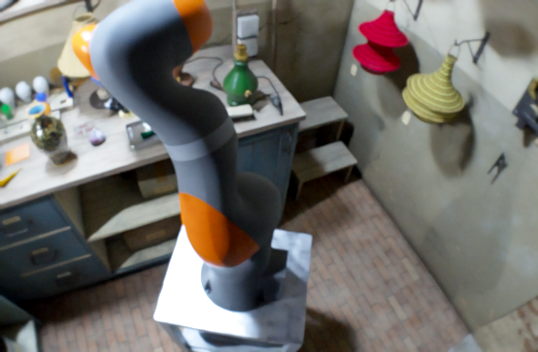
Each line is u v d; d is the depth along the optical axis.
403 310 1.622
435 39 1.291
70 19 1.188
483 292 1.393
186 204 0.652
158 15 0.469
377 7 1.544
